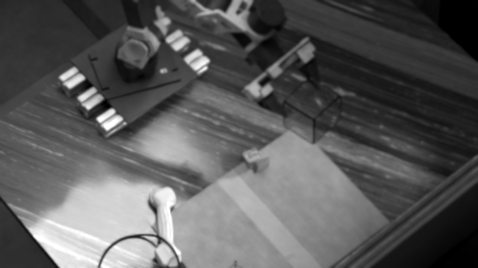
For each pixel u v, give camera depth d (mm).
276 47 1890
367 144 2195
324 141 2197
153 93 2187
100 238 2102
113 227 2112
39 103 2228
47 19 3309
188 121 2213
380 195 2146
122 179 2156
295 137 2196
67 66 2270
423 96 2243
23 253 2731
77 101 2200
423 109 2230
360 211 2127
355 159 2180
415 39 2302
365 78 2261
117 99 2180
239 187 2147
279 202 2134
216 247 2092
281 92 2244
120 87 2182
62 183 2152
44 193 2142
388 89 2250
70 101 2231
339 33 2307
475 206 1543
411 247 1347
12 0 3337
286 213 2124
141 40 2063
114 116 2179
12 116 2215
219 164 2172
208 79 2256
